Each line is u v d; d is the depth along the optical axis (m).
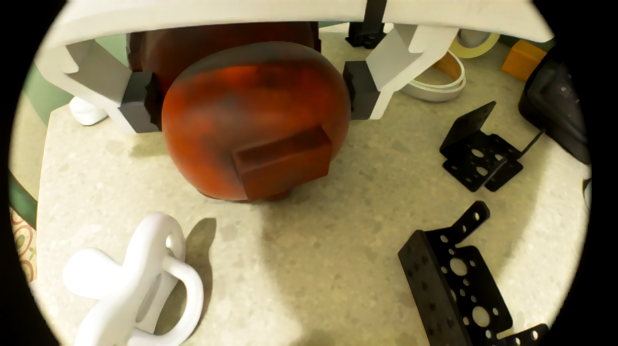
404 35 0.073
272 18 0.054
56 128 0.163
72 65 0.061
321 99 0.074
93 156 0.144
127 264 0.067
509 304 0.090
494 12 0.055
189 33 0.087
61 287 0.093
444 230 0.111
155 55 0.089
